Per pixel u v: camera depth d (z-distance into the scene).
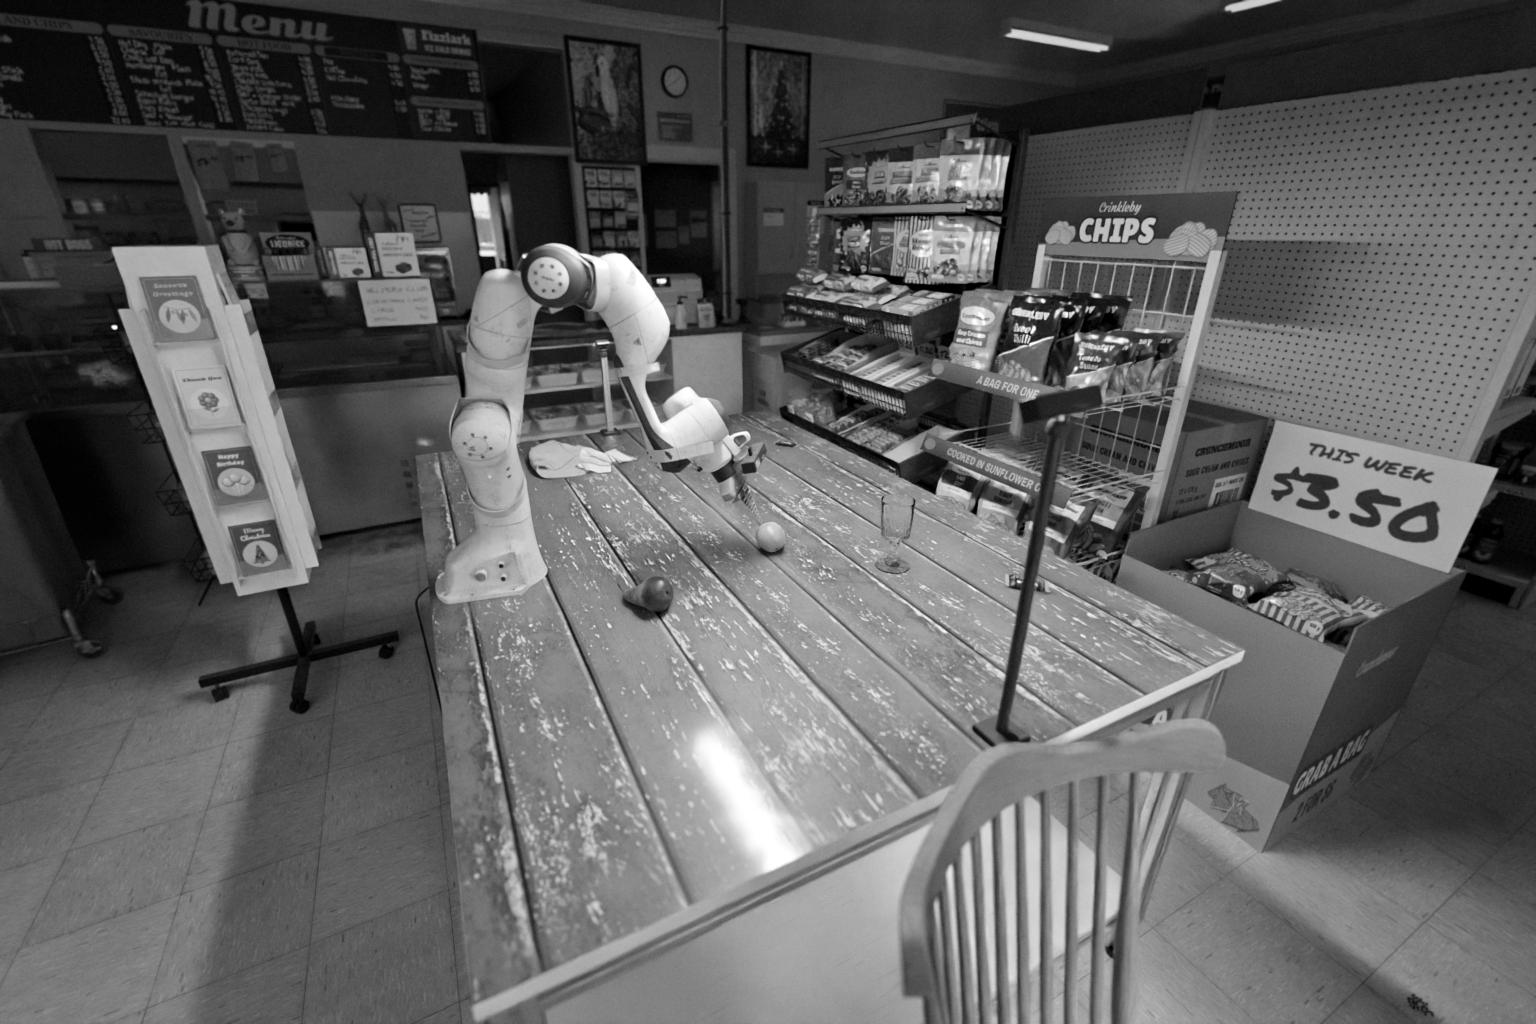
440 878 1.717
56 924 1.602
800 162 6.322
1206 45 6.167
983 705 1.056
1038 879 1.459
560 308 1.242
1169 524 2.051
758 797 0.885
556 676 1.121
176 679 2.463
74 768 2.060
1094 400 0.800
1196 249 1.784
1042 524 0.843
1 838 1.825
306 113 4.575
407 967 1.512
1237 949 1.554
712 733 0.996
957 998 0.744
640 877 0.776
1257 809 1.779
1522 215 1.677
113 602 2.939
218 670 2.513
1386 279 1.930
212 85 4.315
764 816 0.857
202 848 1.798
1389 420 1.982
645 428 1.302
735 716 1.031
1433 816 1.906
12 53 3.885
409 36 4.684
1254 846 1.805
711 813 0.861
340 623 2.810
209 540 2.118
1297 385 2.174
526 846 0.815
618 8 5.140
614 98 5.404
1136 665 1.153
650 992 1.242
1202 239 1.767
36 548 2.417
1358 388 2.034
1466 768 2.075
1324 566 2.041
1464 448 1.834
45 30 3.912
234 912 1.631
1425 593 1.652
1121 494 2.060
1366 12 5.202
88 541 3.024
